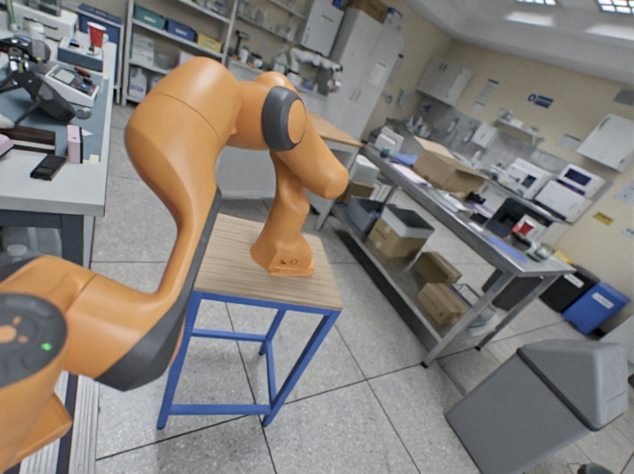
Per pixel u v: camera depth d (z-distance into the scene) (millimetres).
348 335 1961
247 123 480
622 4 2917
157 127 348
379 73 4545
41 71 1121
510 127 4530
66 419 354
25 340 210
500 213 1842
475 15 4385
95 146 871
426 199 1996
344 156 2600
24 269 275
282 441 1292
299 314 1938
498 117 4678
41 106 828
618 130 3331
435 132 5374
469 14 4461
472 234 1734
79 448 526
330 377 1648
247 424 1292
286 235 903
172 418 1201
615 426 2308
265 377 1498
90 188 716
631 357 3001
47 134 751
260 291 853
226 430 1242
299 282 954
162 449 1109
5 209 633
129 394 1208
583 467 1458
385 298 2470
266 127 473
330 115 4631
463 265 3718
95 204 681
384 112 5692
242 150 2250
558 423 1286
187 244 360
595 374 1201
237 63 3606
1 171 646
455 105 5277
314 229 2942
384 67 4519
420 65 5397
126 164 2550
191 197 365
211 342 1535
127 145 361
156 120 349
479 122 4908
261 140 495
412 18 4806
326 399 1532
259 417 1335
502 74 4659
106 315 294
